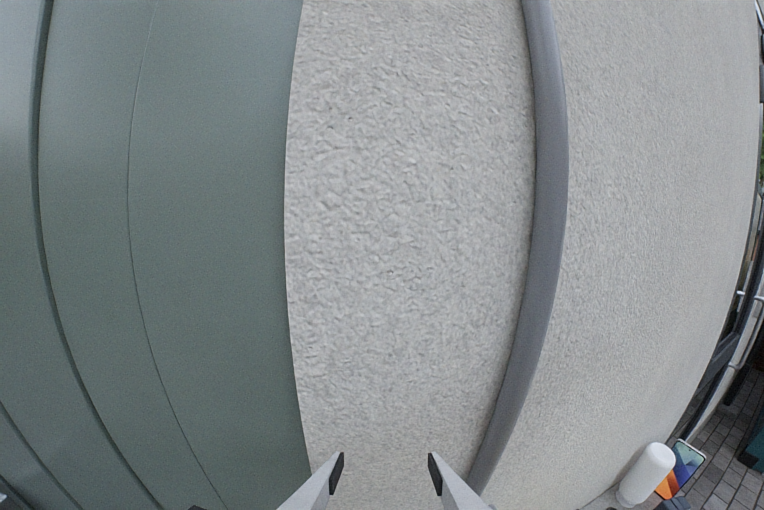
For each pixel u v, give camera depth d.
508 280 0.128
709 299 0.227
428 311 0.124
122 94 0.077
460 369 0.137
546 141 0.100
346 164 0.102
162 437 0.131
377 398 0.133
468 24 0.090
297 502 0.067
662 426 0.324
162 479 0.141
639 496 0.259
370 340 0.123
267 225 0.109
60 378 0.101
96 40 0.061
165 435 0.131
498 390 0.148
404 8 0.084
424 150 0.105
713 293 0.229
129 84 0.077
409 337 0.126
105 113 0.077
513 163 0.113
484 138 0.107
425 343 0.129
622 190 0.130
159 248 0.101
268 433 0.137
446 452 0.156
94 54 0.064
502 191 0.115
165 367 0.116
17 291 0.080
